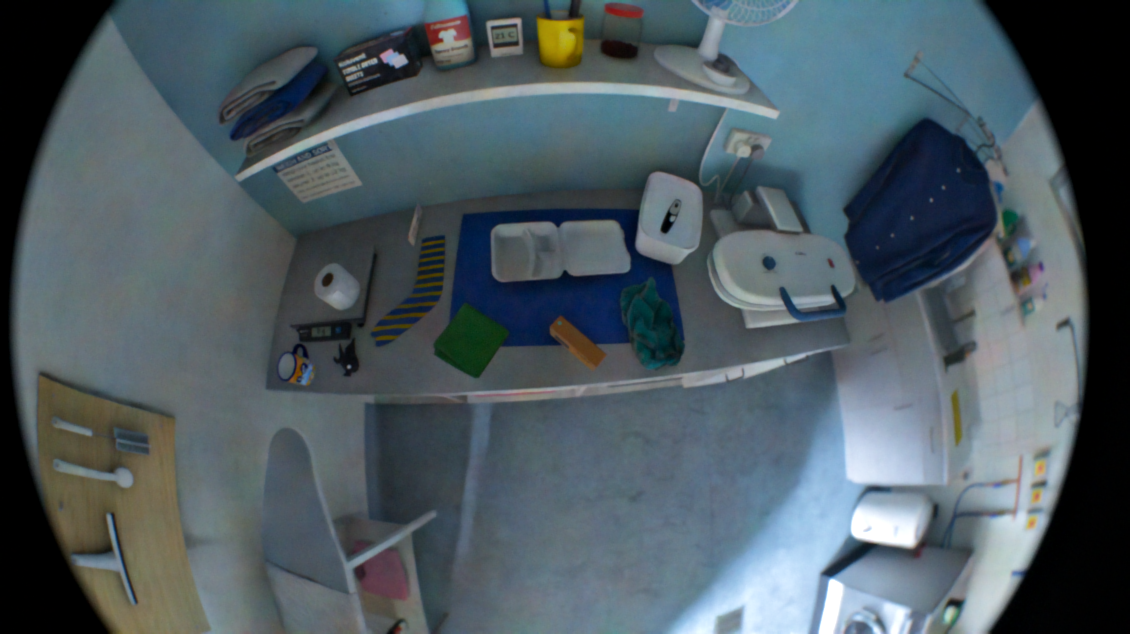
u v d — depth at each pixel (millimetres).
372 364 786
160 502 225
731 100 409
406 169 806
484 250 899
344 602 495
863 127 539
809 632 848
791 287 666
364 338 813
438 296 849
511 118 692
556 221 930
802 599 1003
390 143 701
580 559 1282
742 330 797
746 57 469
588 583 1228
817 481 1314
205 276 537
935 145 317
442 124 678
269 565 501
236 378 653
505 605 1182
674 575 1214
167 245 374
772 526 1254
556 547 1311
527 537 1333
